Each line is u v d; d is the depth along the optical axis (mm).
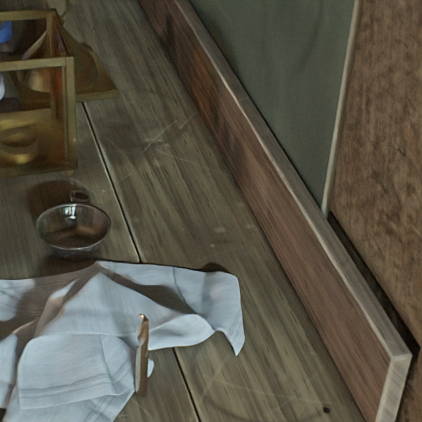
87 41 1307
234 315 878
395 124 727
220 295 898
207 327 853
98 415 788
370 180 782
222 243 979
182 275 933
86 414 785
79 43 1200
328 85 836
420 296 727
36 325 855
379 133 755
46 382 800
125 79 1231
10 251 951
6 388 805
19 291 904
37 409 782
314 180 895
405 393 771
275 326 887
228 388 824
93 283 861
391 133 736
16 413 775
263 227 994
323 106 853
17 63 950
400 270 753
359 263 833
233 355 855
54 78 1089
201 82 1148
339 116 828
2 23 1293
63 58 961
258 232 997
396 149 731
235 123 1040
